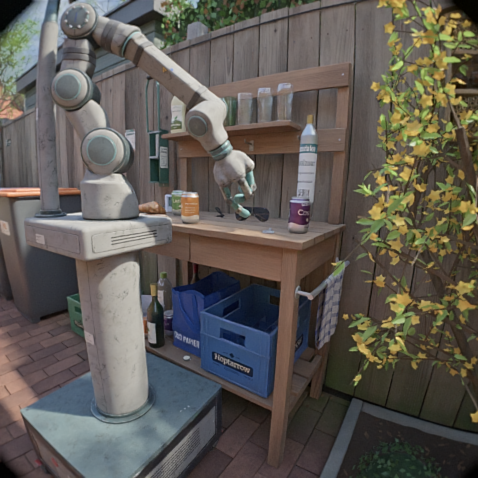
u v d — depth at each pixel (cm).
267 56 124.9
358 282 120.2
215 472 93.2
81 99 65.1
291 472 93.7
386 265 112.8
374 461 76.6
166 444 73.9
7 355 149.8
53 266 194.6
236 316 127.3
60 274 200.1
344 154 107.5
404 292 61.3
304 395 134.7
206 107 67.3
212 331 103.8
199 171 157.9
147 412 83.9
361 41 102.6
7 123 317.7
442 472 84.8
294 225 87.3
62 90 63.0
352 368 127.6
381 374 120.4
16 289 192.7
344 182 112.2
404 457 72.4
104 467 63.5
